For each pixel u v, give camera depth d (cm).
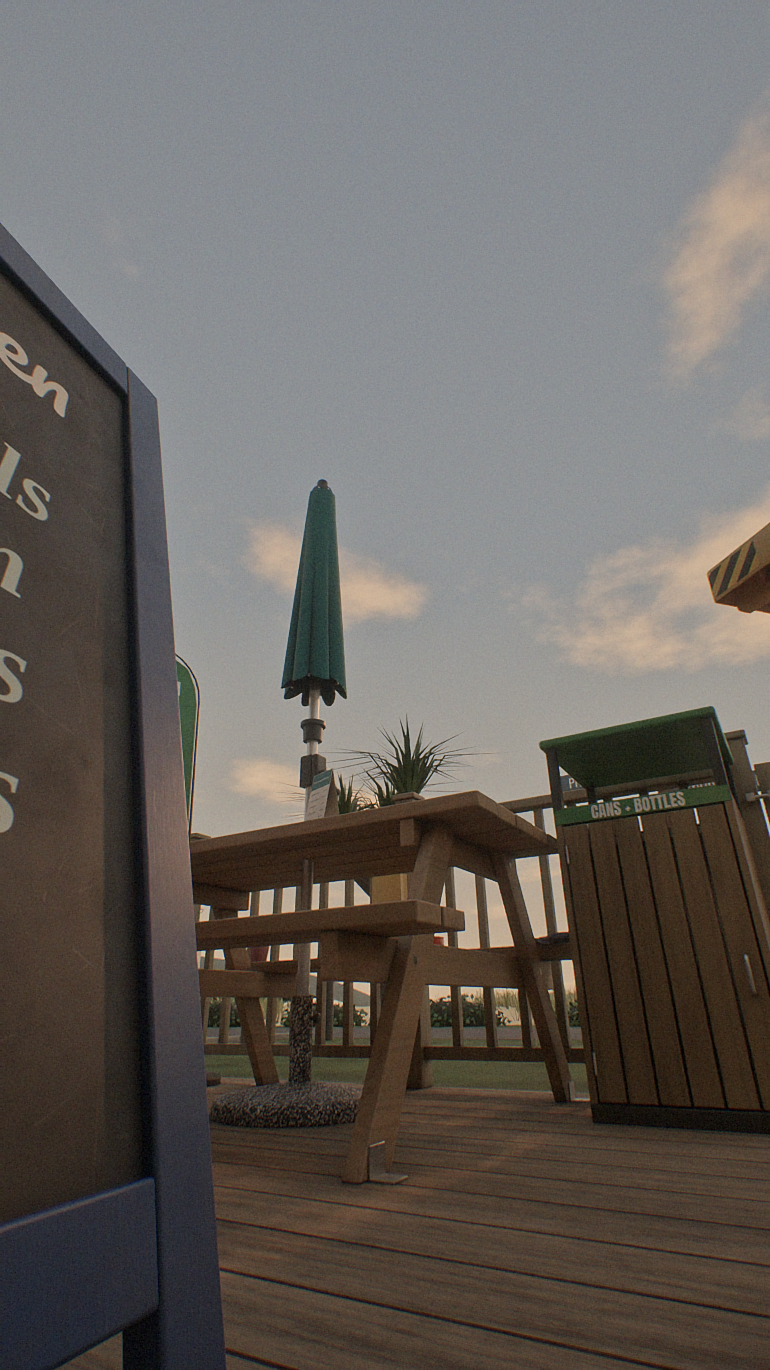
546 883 243.1
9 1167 26.4
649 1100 157.5
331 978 122.8
